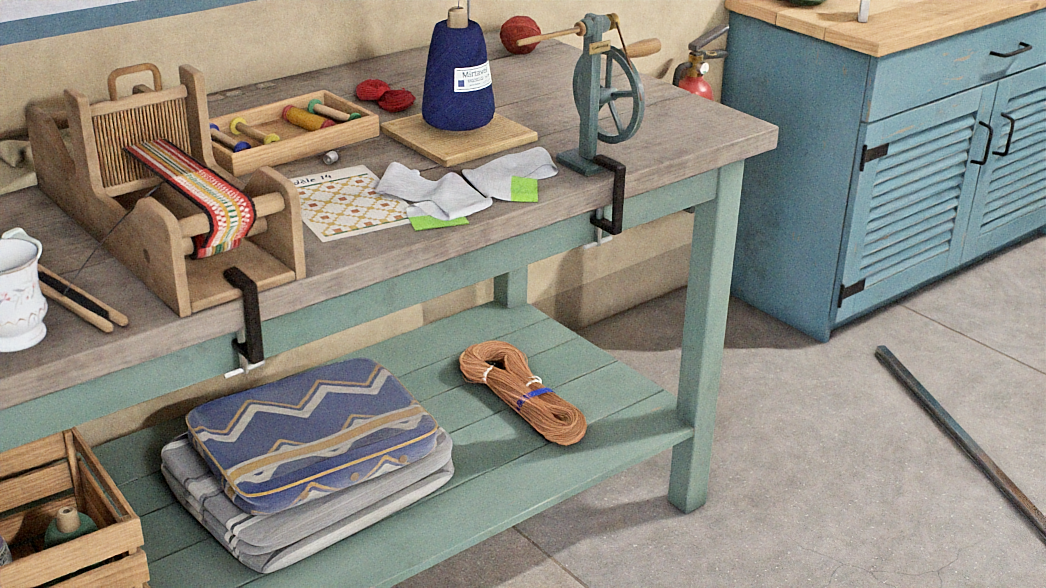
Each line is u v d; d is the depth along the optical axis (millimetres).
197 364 1553
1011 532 2366
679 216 3070
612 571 2252
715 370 2260
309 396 2128
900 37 2601
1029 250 3402
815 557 2294
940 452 2585
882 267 2948
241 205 1476
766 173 2939
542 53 2342
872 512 2411
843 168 2754
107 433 2277
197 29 2078
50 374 1382
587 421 2309
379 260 1615
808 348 2937
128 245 1538
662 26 2768
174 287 1452
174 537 2007
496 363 2479
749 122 2050
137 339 1434
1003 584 2240
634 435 2273
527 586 2213
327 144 1910
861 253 2858
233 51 2135
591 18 1764
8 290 1360
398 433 2025
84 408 1476
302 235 1529
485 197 1776
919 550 2316
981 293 3185
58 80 1965
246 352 1543
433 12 2365
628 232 2972
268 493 1902
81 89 1994
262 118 1983
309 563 1959
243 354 1549
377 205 1744
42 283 1511
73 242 1632
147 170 1651
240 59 2150
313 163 1872
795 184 2878
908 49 2655
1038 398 2768
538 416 2270
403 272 1649
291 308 1556
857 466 2538
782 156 2884
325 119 1935
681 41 2825
